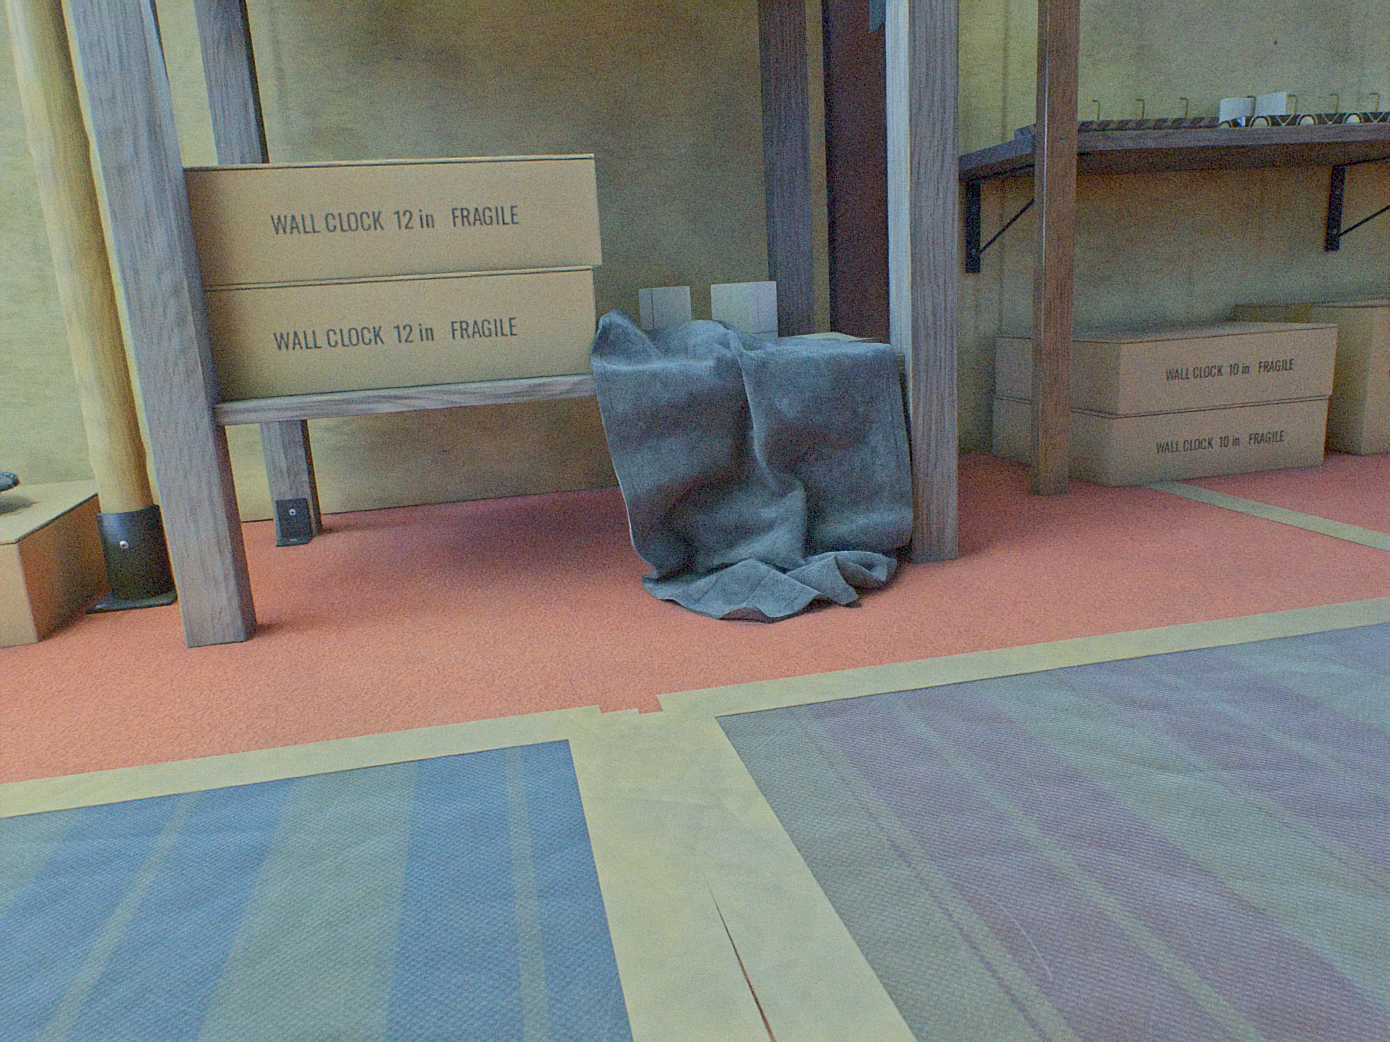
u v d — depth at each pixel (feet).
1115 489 4.120
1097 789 1.753
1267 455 4.284
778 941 1.395
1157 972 1.291
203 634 2.817
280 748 2.115
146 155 2.543
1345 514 3.508
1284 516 3.517
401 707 2.308
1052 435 4.035
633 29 4.396
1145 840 1.589
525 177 2.913
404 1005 1.314
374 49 4.209
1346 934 1.341
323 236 2.822
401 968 1.388
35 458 4.275
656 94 4.471
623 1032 1.242
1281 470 4.293
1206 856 1.536
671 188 4.569
